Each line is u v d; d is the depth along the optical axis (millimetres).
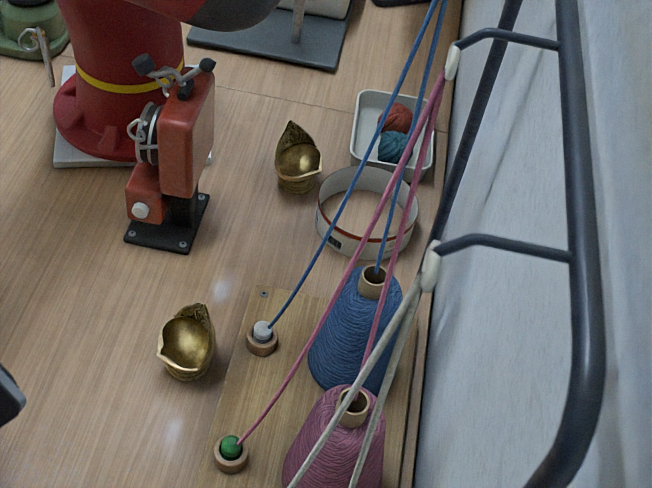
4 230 927
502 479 460
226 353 853
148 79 959
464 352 672
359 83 1184
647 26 366
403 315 324
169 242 933
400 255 972
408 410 834
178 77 797
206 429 793
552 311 431
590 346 253
